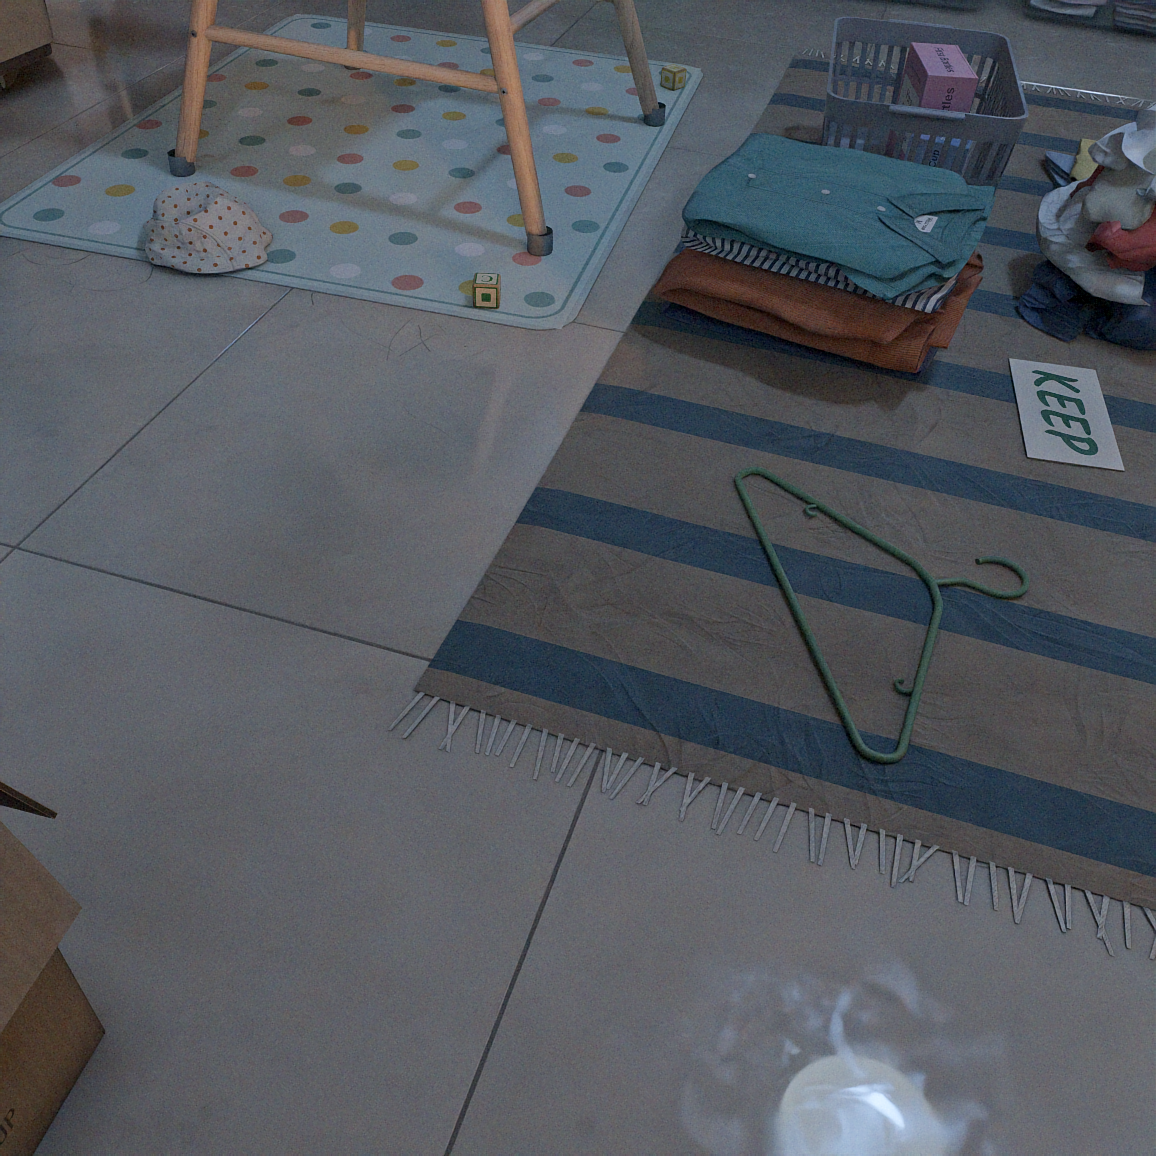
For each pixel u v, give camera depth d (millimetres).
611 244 1558
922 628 1017
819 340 1281
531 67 2071
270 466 1157
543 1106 695
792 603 1024
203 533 1075
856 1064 724
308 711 919
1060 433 1254
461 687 942
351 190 1647
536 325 1387
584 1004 745
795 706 941
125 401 1230
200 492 1120
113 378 1262
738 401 1277
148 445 1173
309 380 1277
